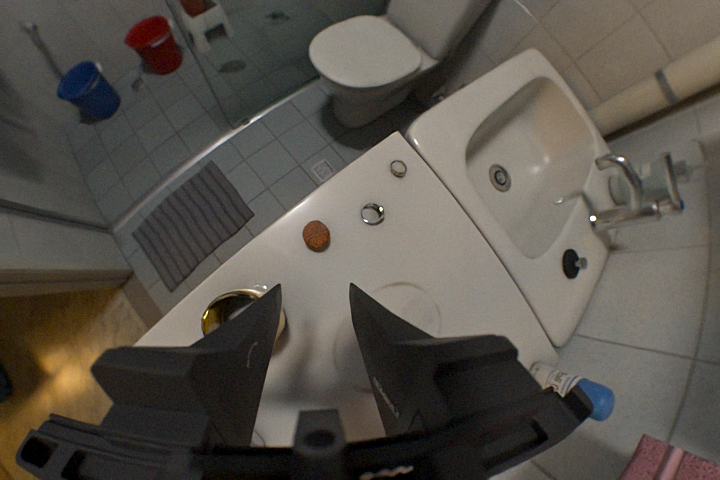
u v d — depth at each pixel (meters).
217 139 1.026
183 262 0.927
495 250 0.254
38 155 0.604
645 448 0.082
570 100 0.346
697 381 0.095
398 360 0.066
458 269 0.240
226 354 0.056
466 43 0.797
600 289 0.279
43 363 0.703
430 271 0.234
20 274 0.368
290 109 1.114
